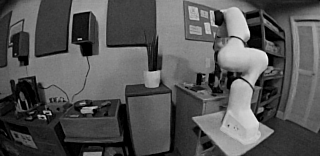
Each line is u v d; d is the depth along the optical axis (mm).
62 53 865
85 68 967
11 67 605
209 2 1177
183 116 1095
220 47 879
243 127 371
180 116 1167
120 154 789
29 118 480
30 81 648
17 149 365
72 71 931
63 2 711
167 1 1051
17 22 511
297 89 1122
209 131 469
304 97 943
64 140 557
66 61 894
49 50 774
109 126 655
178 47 1182
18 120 407
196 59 1266
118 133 680
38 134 467
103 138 663
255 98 982
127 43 996
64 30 790
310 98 797
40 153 482
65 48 831
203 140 877
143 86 978
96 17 900
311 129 646
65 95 944
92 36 841
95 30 926
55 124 541
